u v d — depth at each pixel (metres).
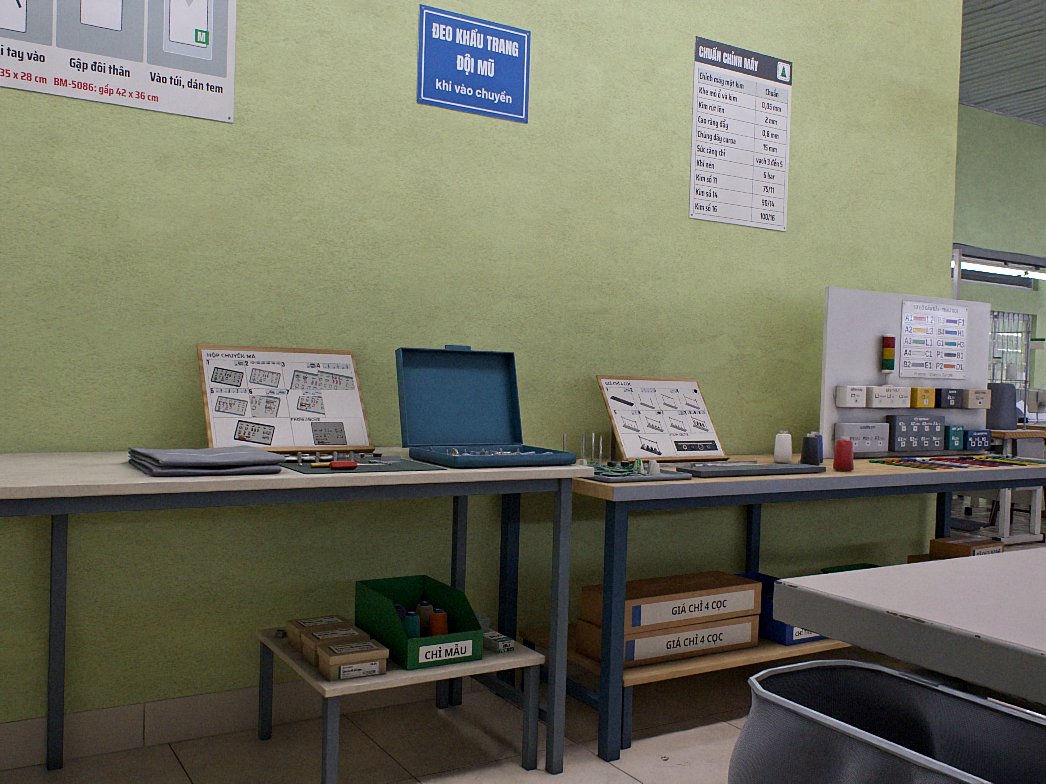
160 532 2.593
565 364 3.255
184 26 2.575
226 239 2.655
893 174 4.092
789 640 3.045
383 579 2.690
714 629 2.924
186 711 2.640
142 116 2.531
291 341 2.761
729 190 3.607
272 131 2.711
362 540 2.896
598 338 3.322
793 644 3.056
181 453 2.143
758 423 3.733
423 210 2.961
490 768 2.517
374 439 2.905
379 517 2.922
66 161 2.441
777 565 3.815
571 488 2.485
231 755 2.549
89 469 2.080
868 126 3.999
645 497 2.558
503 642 2.529
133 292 2.535
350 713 2.883
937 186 4.247
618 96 3.329
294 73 2.737
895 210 4.107
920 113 4.169
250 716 2.732
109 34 2.480
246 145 2.674
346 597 2.876
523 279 3.157
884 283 4.087
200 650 2.659
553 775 2.485
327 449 2.562
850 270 3.974
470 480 2.285
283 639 2.588
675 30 3.449
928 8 4.171
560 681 2.489
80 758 2.502
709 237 3.568
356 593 2.643
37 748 2.450
